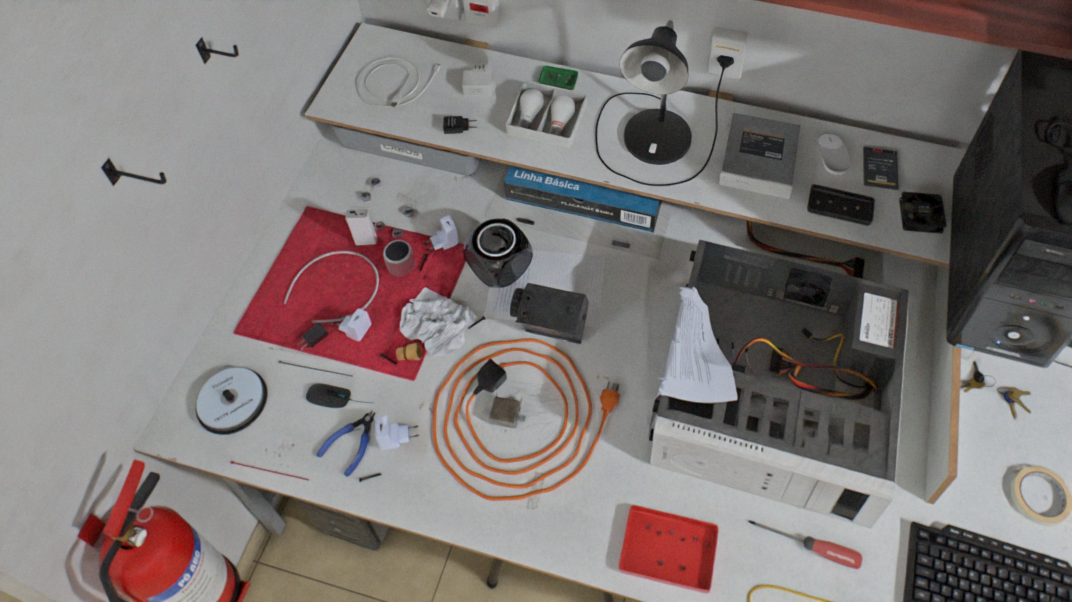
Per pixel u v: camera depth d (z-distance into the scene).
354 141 2.194
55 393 1.543
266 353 1.909
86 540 1.707
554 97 2.124
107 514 1.757
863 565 1.672
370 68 2.199
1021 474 1.757
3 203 1.348
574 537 1.694
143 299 1.717
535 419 1.827
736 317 1.945
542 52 2.251
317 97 2.141
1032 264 1.519
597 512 1.721
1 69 1.294
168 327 1.814
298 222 2.100
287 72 2.037
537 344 1.924
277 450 1.787
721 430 1.637
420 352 1.899
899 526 1.714
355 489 1.743
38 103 1.371
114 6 1.480
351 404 1.844
